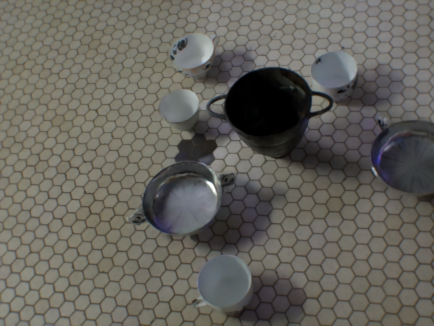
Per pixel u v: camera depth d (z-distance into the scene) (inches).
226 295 40.99
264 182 45.18
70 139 51.32
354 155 44.77
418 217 41.22
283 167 45.51
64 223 47.01
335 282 40.08
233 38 53.45
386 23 50.69
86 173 49.09
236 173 46.10
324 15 52.61
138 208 42.43
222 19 54.96
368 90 47.54
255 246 42.63
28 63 57.30
